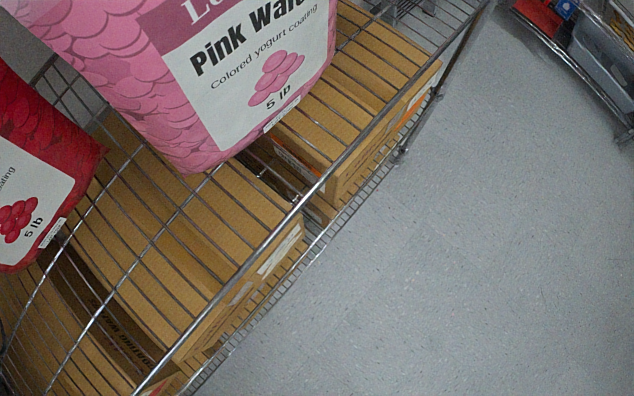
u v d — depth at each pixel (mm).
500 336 1158
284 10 202
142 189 533
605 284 1191
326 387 1124
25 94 195
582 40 1313
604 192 1287
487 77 1397
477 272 1212
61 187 276
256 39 209
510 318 1172
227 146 294
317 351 1153
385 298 1194
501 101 1371
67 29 119
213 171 350
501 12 1501
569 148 1330
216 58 193
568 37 1494
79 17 118
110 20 129
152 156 546
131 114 205
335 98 568
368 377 1132
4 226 225
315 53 286
